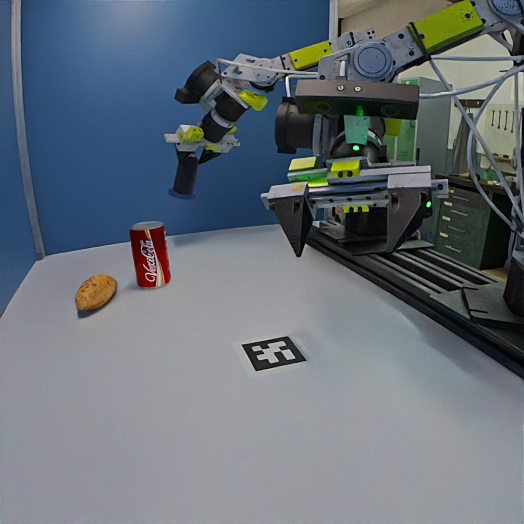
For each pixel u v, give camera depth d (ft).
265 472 1.013
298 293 2.151
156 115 2.808
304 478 0.995
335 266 2.587
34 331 1.700
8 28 1.838
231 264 2.600
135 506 0.877
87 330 1.723
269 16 2.742
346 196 1.228
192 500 0.912
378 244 2.580
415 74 11.443
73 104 2.470
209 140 2.401
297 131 1.378
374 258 2.370
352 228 2.709
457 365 1.501
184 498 0.916
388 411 1.251
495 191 7.900
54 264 2.682
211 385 1.371
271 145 3.351
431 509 0.885
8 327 1.731
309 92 1.088
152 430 1.143
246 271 2.472
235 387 1.365
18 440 1.034
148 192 3.086
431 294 1.845
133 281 2.314
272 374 1.443
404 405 1.278
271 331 1.748
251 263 2.620
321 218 3.926
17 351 1.523
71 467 0.969
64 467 0.965
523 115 1.294
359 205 1.305
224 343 1.644
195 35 2.600
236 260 2.680
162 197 3.160
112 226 3.078
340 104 1.101
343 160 1.197
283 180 3.563
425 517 0.864
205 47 2.685
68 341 1.623
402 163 1.154
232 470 1.015
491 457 1.036
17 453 0.984
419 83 9.719
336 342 1.666
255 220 3.635
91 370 1.423
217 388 1.356
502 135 9.071
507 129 8.854
